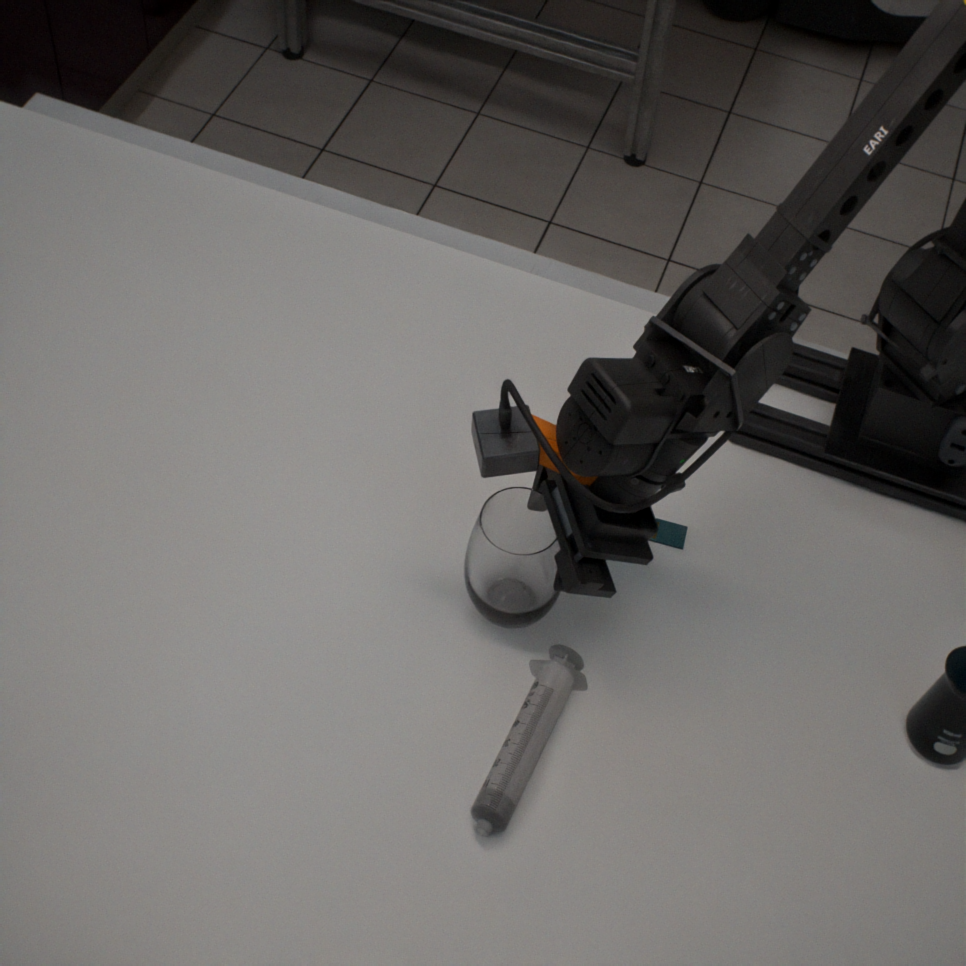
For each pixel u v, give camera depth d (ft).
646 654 3.719
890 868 3.400
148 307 4.349
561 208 9.019
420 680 3.614
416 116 9.478
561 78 9.875
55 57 7.991
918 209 9.309
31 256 4.444
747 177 9.368
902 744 3.615
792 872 3.373
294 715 3.522
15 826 3.284
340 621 3.704
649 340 3.210
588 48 8.842
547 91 9.769
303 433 4.089
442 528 3.919
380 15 10.163
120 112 9.248
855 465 4.035
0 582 3.692
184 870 3.252
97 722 3.466
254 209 4.665
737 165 9.437
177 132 9.171
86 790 3.354
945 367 3.674
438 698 3.586
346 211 4.712
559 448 3.208
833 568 3.945
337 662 3.627
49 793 3.341
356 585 3.778
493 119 9.527
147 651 3.600
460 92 9.681
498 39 9.024
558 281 4.587
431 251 4.610
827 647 3.780
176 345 4.261
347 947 3.173
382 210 4.729
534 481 3.660
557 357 4.361
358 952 3.168
